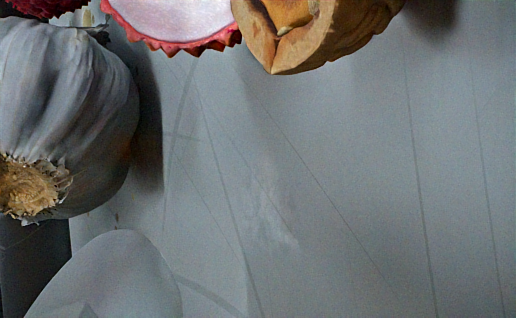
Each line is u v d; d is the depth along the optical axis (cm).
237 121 19.8
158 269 17.0
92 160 22.2
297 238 18.0
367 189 15.9
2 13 26.2
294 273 18.2
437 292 14.5
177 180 22.6
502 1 12.9
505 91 12.9
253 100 19.1
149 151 24.0
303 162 17.6
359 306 16.4
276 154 18.5
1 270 27.4
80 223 29.2
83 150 22.0
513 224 13.0
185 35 17.0
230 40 16.7
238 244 20.2
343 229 16.6
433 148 14.3
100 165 22.6
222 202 20.7
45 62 21.4
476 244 13.7
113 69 22.7
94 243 17.2
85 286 15.7
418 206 14.8
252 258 19.7
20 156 21.6
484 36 13.2
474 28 13.4
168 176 23.1
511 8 12.7
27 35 21.8
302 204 17.8
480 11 13.2
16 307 27.4
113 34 25.6
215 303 21.3
